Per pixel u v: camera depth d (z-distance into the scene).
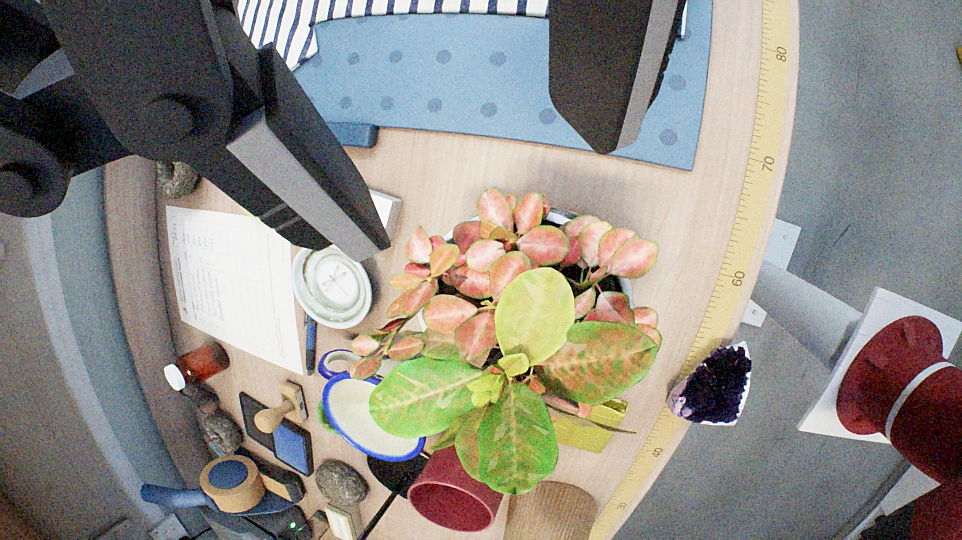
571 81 0.063
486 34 0.259
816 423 0.351
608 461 0.321
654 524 1.338
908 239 0.782
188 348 0.505
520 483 0.094
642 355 0.103
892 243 0.813
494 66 0.264
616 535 1.413
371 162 0.319
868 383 0.299
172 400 0.518
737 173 0.235
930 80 0.602
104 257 0.386
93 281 0.370
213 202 0.398
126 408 0.431
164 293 0.494
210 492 0.404
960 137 0.596
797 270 0.963
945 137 0.631
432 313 0.163
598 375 0.110
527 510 0.315
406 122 0.295
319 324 0.383
